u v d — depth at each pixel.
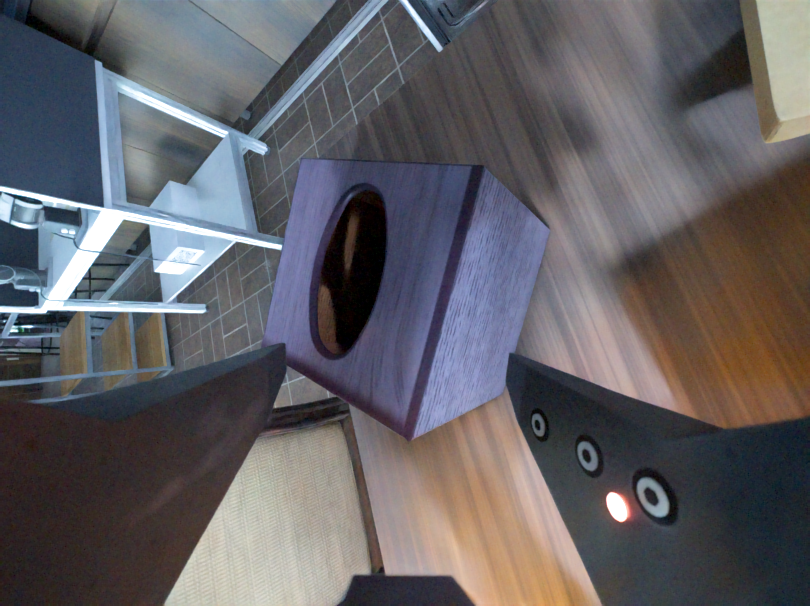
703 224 0.237
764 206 0.221
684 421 0.061
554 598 0.277
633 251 0.260
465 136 0.346
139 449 0.053
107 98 1.279
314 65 1.696
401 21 1.404
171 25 1.411
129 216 1.204
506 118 0.323
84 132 1.155
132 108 1.695
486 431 0.317
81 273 1.422
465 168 0.174
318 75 1.688
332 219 0.230
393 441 0.375
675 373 0.241
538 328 0.296
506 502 0.303
